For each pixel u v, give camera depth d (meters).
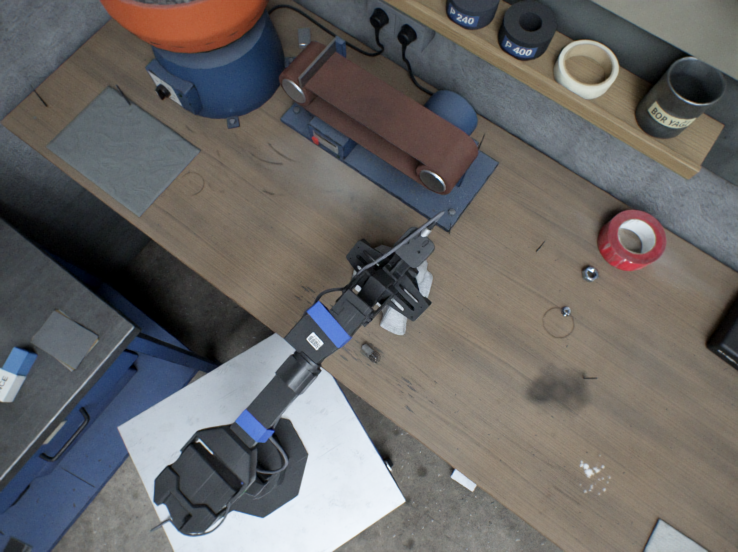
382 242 1.087
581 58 0.816
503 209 1.109
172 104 1.184
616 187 1.104
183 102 1.114
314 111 1.029
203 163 1.140
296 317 1.040
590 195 1.119
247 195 1.118
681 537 0.919
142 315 1.732
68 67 1.213
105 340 1.056
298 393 0.660
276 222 1.100
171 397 1.114
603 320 1.039
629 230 1.095
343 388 1.859
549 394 0.996
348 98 0.945
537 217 1.104
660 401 0.993
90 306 1.076
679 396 0.996
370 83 0.954
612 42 0.786
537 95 1.028
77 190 1.529
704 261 1.075
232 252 1.080
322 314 0.662
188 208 1.109
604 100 0.793
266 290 1.056
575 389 0.999
